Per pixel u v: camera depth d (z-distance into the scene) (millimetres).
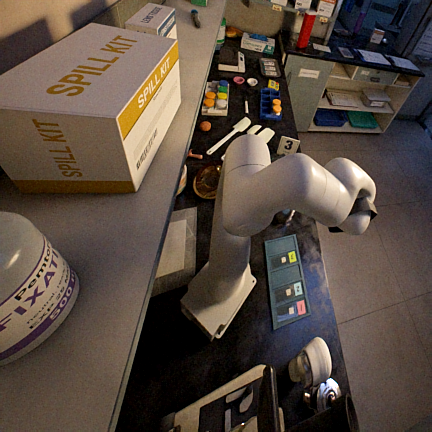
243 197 315
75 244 258
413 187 2223
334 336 581
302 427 256
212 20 829
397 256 1637
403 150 2634
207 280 491
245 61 1486
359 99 2461
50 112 220
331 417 251
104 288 239
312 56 1701
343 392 512
